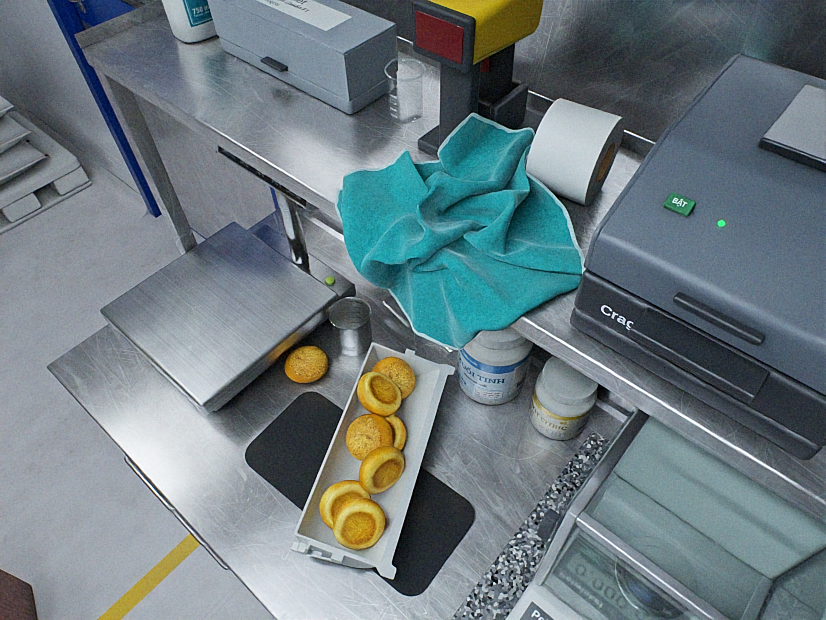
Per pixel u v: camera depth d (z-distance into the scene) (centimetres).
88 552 174.8
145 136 95.3
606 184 63.7
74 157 269.7
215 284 107.6
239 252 112.5
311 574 84.2
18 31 235.4
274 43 74.0
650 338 41.9
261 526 88.6
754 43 55.2
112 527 179.3
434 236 54.8
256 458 95.0
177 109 75.0
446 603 81.5
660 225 41.5
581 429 95.1
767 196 40.1
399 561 84.7
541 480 92.2
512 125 67.2
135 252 252.1
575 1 64.3
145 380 105.1
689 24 58.0
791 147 40.5
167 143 216.2
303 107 74.1
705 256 39.9
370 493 86.1
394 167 63.6
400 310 112.8
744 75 46.8
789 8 51.8
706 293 39.4
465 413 99.7
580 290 47.4
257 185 186.4
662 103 64.7
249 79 78.4
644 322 42.7
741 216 40.1
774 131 41.7
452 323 57.4
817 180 39.9
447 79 59.2
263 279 108.1
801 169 40.6
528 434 97.1
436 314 59.3
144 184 252.2
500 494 90.9
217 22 79.8
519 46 72.4
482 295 54.0
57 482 188.6
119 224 263.3
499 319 53.3
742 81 46.4
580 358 50.6
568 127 56.2
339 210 62.5
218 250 113.0
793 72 46.6
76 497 185.4
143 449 96.8
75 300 236.0
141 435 98.4
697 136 43.3
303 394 102.2
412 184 62.1
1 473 190.9
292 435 97.4
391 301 113.5
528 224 59.9
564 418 90.3
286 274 108.8
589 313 48.3
